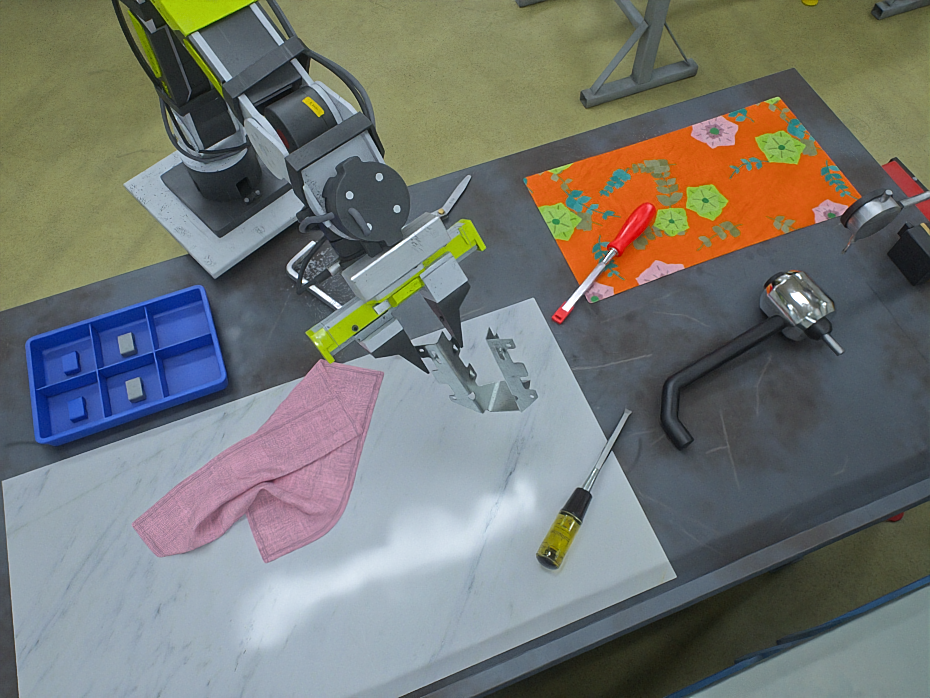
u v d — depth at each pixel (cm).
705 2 262.0
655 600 70.0
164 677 74.4
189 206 98.9
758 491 83.2
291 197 101.3
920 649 76.8
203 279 98.2
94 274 207.7
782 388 89.4
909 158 225.3
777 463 84.8
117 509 82.9
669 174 106.1
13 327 94.9
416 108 238.0
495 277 97.8
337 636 76.1
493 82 243.5
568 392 89.4
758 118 111.3
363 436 86.8
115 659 75.3
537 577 78.8
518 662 67.5
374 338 64.7
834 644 77.2
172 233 98.5
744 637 159.2
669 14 259.1
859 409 88.0
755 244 100.0
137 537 81.4
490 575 78.9
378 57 250.0
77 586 78.9
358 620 76.9
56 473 85.1
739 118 111.3
